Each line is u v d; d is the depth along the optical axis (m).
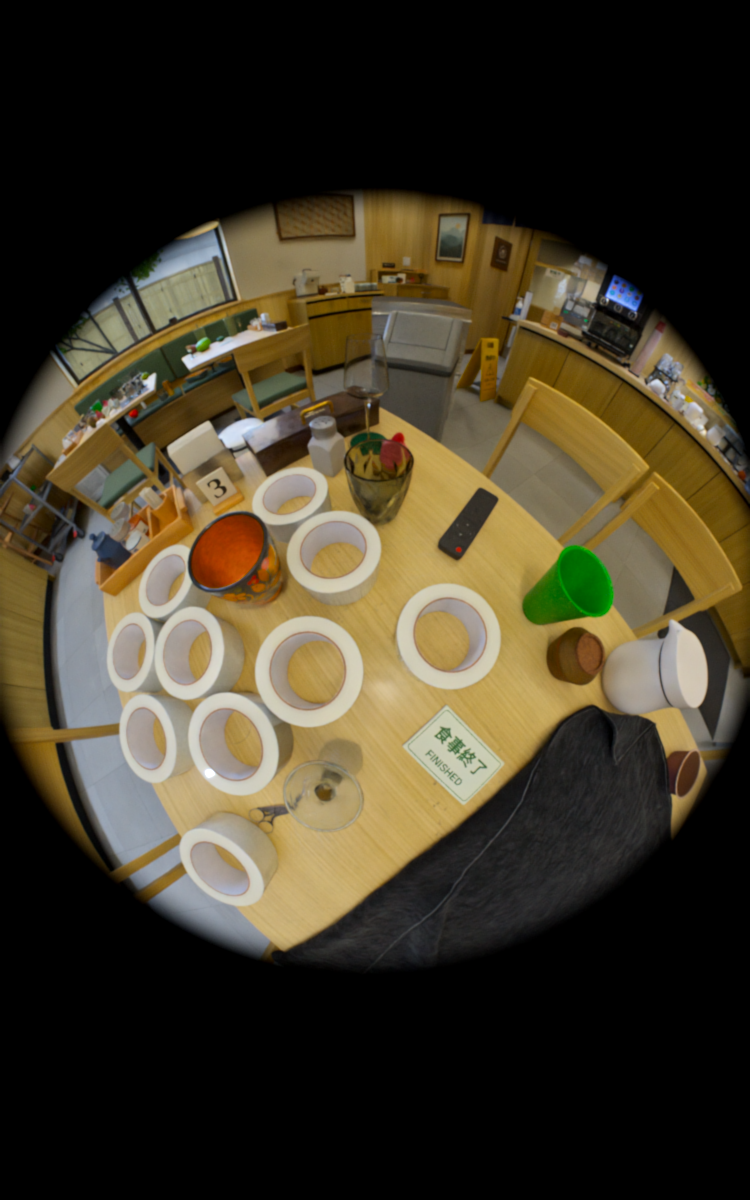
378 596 0.306
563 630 0.279
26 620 0.742
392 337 0.776
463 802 0.199
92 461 0.607
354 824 0.196
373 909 0.132
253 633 0.289
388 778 0.220
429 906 0.126
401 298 0.977
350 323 1.704
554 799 0.186
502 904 0.125
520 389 1.514
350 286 1.367
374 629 0.290
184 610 0.251
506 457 1.461
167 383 1.244
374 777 0.220
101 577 0.290
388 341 0.789
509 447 1.514
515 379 1.482
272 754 0.191
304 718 0.206
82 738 0.302
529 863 0.150
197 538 0.225
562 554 0.210
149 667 0.221
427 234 1.134
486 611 0.245
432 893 0.137
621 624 0.275
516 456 1.472
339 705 0.211
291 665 0.273
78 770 0.617
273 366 1.727
